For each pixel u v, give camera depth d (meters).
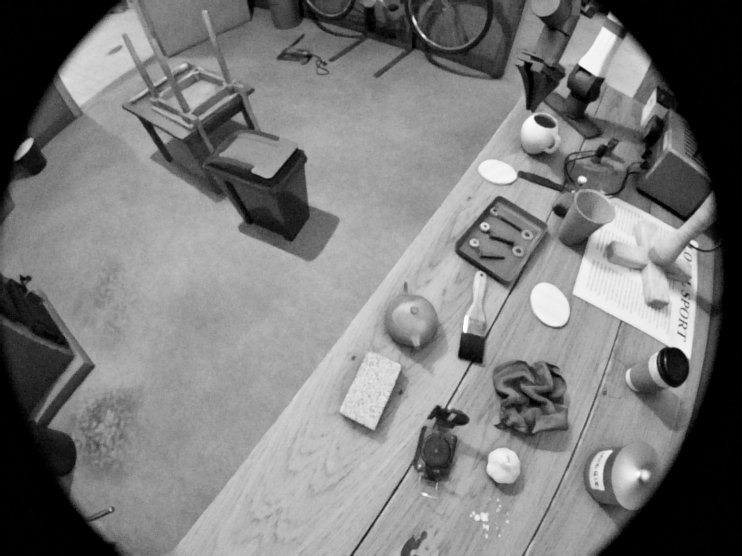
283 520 0.440
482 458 0.471
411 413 0.507
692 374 0.504
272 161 1.308
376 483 0.462
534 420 0.477
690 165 0.564
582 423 0.486
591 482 0.424
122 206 1.895
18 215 1.934
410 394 0.520
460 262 0.631
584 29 2.944
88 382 1.392
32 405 1.234
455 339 0.560
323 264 1.654
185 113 1.433
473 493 0.449
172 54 2.760
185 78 1.597
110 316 1.550
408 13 2.107
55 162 2.164
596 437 0.474
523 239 0.649
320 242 1.717
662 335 0.542
